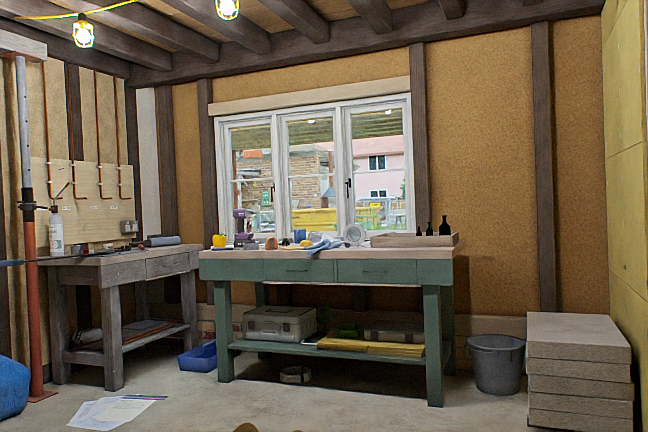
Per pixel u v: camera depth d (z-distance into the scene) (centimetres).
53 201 303.1
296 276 273.5
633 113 197.2
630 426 202.2
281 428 232.5
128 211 376.6
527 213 292.5
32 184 304.5
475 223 304.0
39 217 308.1
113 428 240.9
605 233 277.6
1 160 289.1
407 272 249.6
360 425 232.2
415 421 234.1
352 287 328.0
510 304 297.8
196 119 380.2
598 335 218.7
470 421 231.8
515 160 294.1
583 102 279.6
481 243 303.0
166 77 365.6
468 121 303.6
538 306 291.9
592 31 276.9
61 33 281.8
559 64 283.6
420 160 308.0
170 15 296.6
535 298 292.4
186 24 311.5
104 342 291.8
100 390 294.2
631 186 205.2
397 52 319.0
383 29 294.5
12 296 293.0
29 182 285.4
